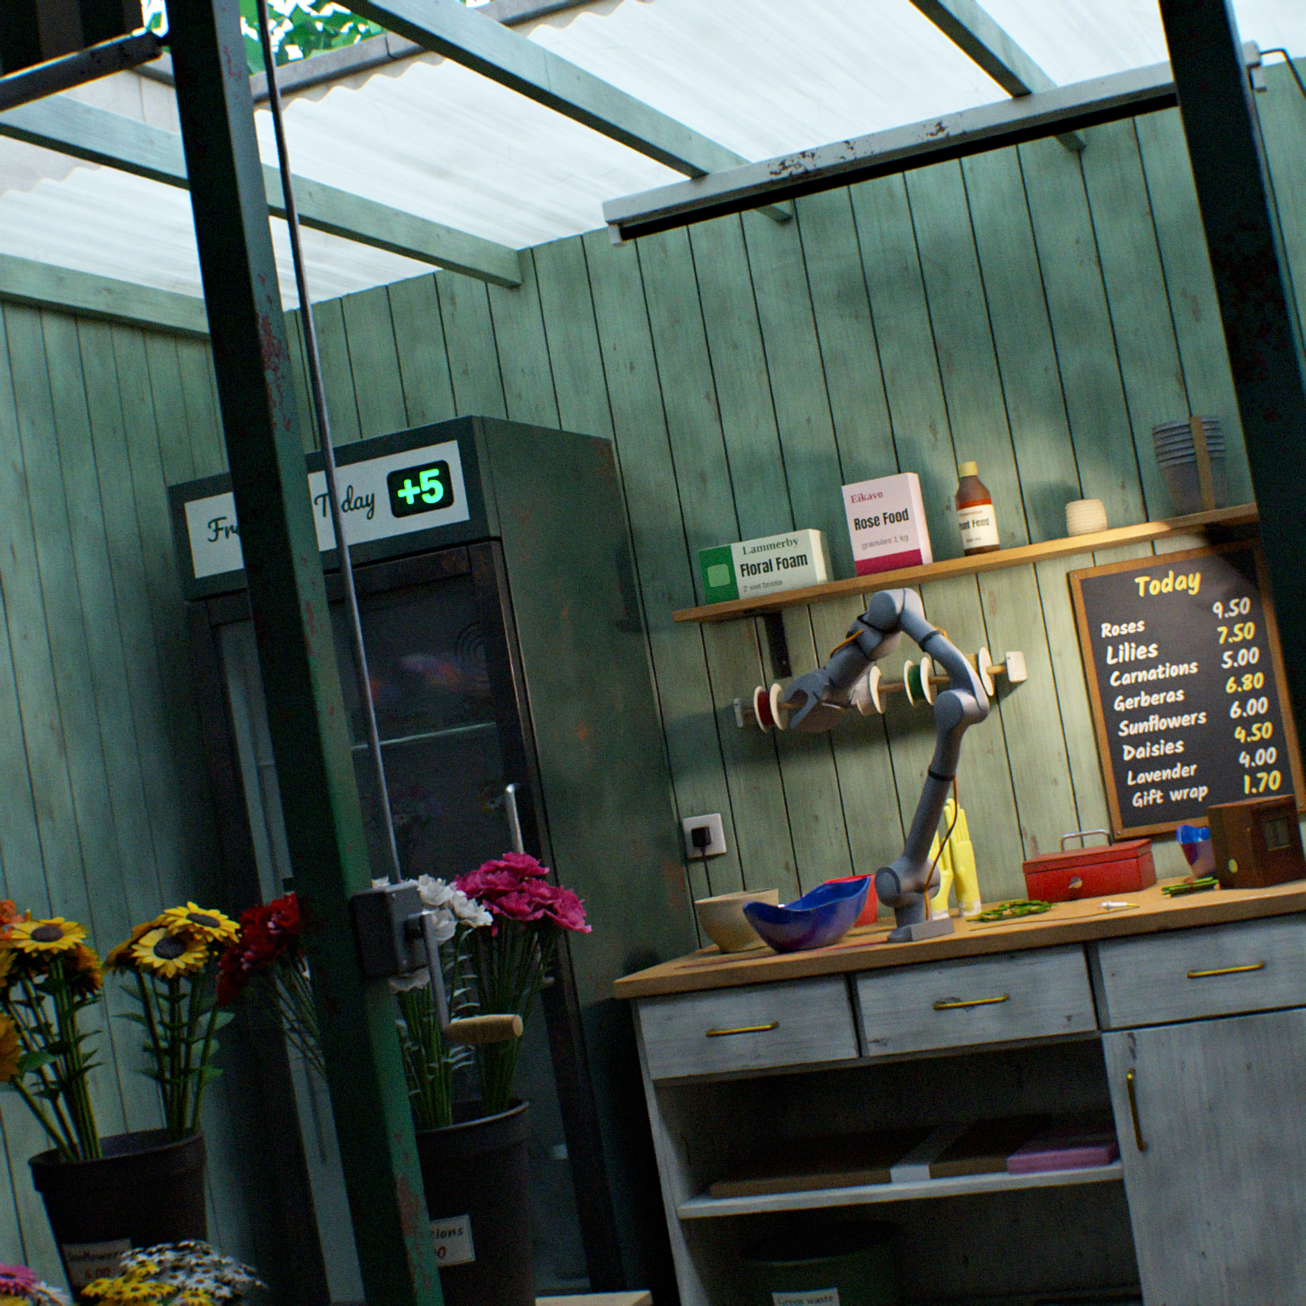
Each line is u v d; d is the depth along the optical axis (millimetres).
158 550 4604
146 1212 2975
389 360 5004
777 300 4678
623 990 4128
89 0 2383
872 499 4472
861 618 4017
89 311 4463
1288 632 1935
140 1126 4201
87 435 4441
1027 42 4009
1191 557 4358
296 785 2290
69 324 4445
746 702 4645
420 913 2285
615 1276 4085
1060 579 4469
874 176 4114
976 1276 4515
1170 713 4374
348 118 3896
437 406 4962
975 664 4419
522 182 4457
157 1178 2979
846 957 3974
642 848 4541
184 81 2336
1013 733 4504
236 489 2314
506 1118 2825
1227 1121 3743
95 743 4293
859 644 4035
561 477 4493
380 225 4309
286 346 2351
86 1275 2976
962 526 4405
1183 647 4364
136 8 2360
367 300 5024
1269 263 1938
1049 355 4473
